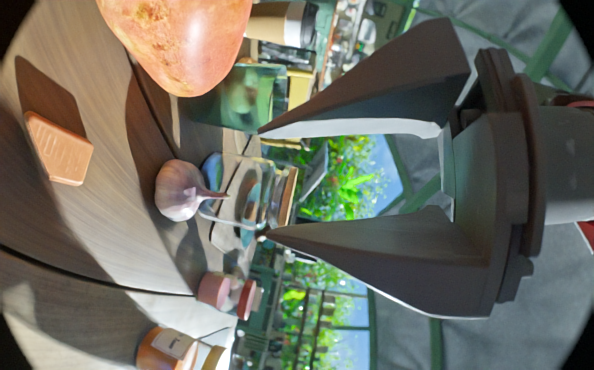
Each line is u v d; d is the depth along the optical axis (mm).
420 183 1994
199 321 259
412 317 1651
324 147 3719
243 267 583
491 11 638
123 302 98
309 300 2449
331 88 53
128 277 108
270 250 5580
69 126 50
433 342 1159
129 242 111
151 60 64
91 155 70
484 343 683
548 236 470
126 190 105
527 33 424
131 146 103
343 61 2558
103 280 82
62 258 50
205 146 217
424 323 1449
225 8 54
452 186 77
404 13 1676
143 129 111
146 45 53
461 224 60
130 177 107
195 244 234
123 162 98
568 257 297
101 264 81
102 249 83
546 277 412
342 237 64
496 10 587
